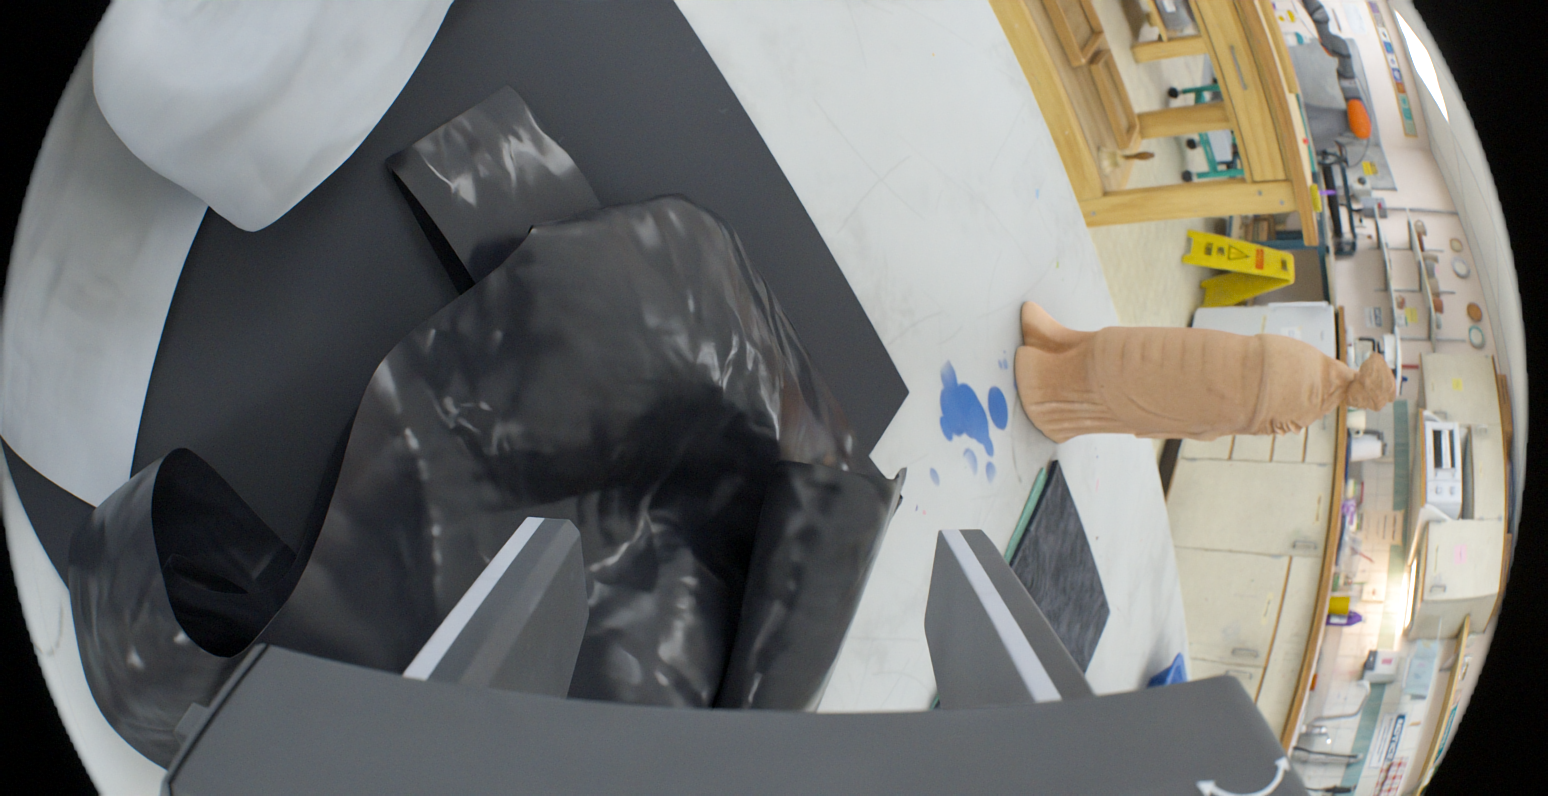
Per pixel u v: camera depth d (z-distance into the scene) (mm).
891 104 329
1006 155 405
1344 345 2425
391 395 169
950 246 361
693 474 237
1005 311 399
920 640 350
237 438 150
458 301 173
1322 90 4002
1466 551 1523
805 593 206
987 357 385
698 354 213
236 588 133
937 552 116
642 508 233
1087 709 51
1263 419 308
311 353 164
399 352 170
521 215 196
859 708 319
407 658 169
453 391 179
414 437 177
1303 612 1843
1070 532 455
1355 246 3409
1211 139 3018
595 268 186
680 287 207
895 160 330
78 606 92
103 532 101
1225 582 2149
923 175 345
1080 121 1663
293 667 50
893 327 328
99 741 100
